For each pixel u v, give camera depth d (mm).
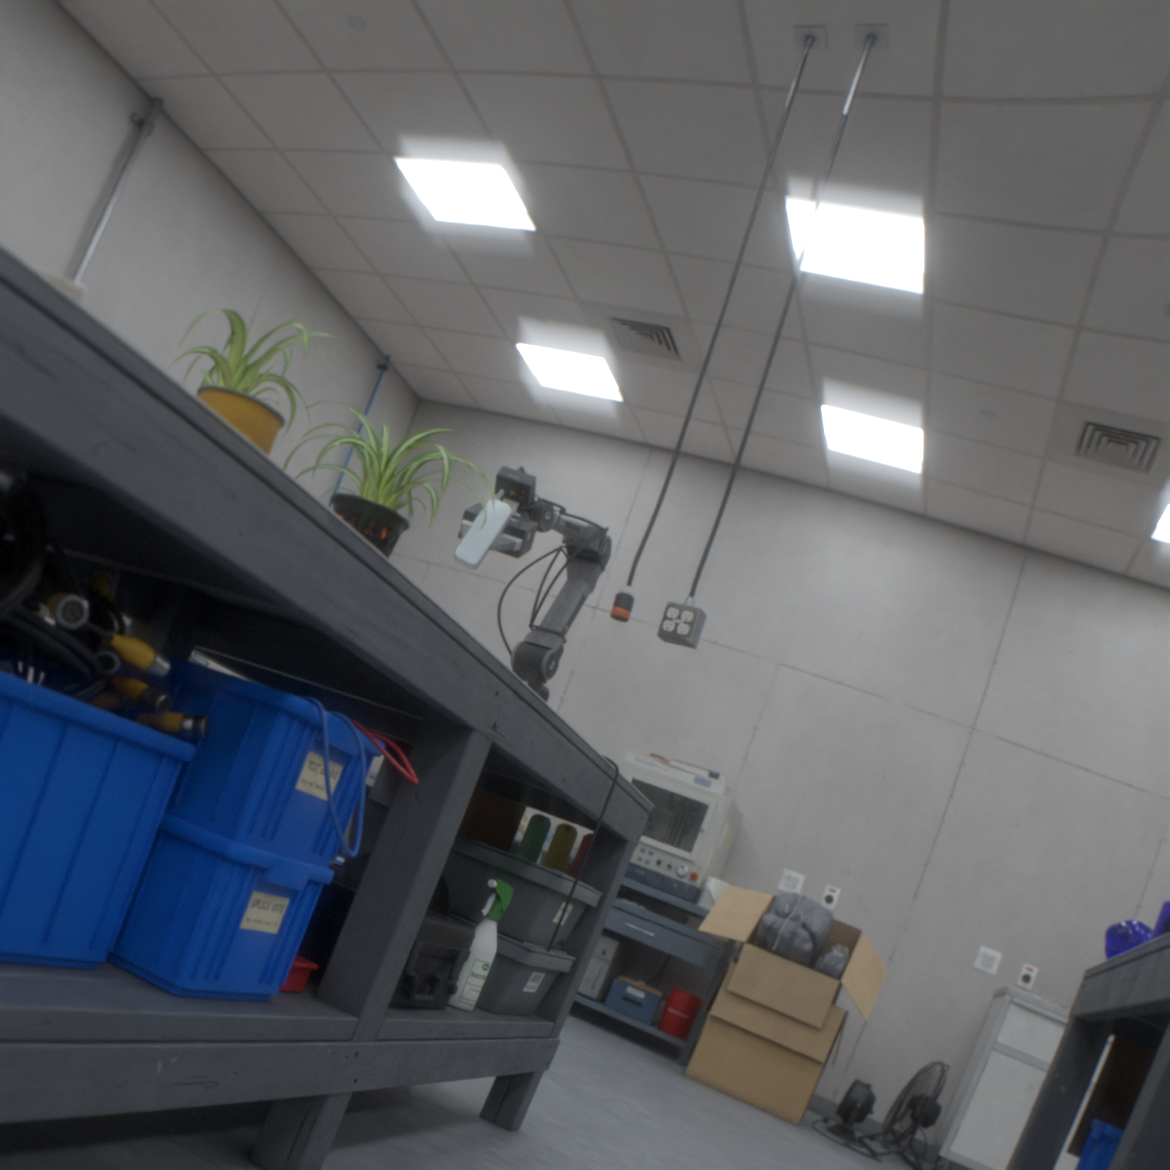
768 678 6677
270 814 1476
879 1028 6183
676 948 6141
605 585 7240
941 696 6142
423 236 5587
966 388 4695
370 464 1659
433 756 1817
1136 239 3324
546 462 7505
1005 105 3047
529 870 2503
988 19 2803
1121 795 5579
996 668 5985
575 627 7321
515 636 7522
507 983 2536
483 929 2400
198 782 1482
